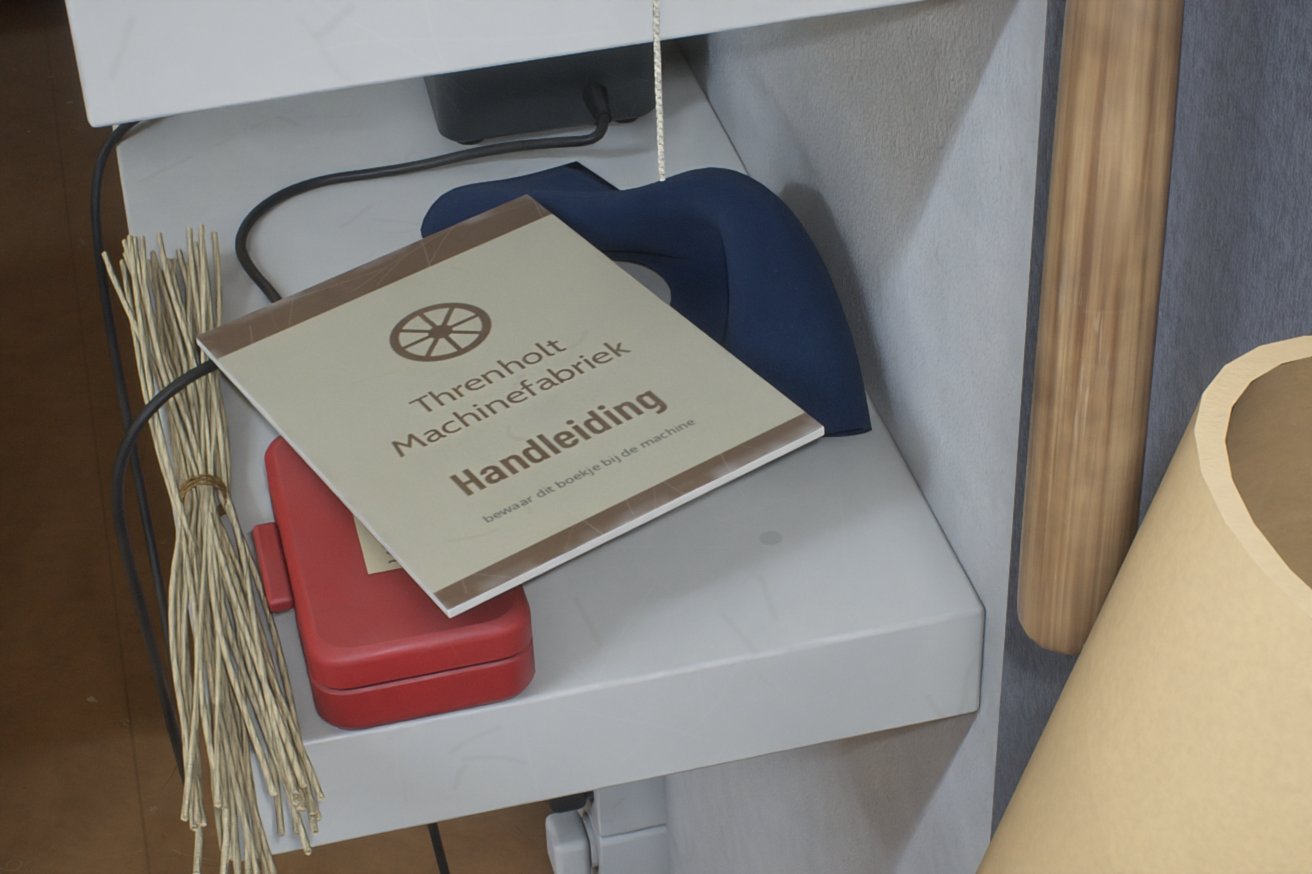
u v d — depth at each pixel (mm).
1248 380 328
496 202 1043
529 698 850
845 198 964
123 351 2917
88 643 2515
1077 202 475
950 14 802
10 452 2770
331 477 878
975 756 924
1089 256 480
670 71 1185
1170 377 545
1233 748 303
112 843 2296
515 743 859
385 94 1177
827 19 944
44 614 2552
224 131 1156
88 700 2449
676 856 1657
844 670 877
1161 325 545
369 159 1131
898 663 882
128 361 2900
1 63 3480
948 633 879
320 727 841
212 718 840
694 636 871
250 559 900
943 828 986
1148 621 317
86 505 2691
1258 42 473
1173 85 462
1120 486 512
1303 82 457
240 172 1126
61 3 3616
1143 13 448
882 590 887
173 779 2359
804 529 915
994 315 813
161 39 673
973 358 842
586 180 1106
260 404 921
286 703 827
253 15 676
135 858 2280
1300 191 467
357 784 852
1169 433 552
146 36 672
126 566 991
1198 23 498
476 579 823
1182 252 527
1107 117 461
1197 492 308
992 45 768
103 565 2611
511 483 862
